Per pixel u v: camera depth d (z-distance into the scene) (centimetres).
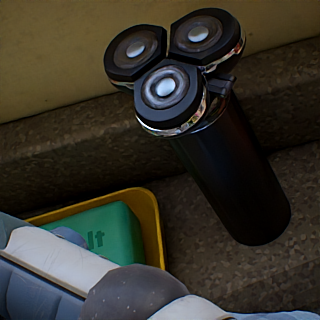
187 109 39.4
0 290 16.6
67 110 54.6
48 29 50.0
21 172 55.6
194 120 39.8
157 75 40.7
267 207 49.1
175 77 40.3
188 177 56.1
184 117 39.5
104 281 15.7
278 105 51.0
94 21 49.5
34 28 49.9
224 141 43.9
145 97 40.4
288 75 49.7
